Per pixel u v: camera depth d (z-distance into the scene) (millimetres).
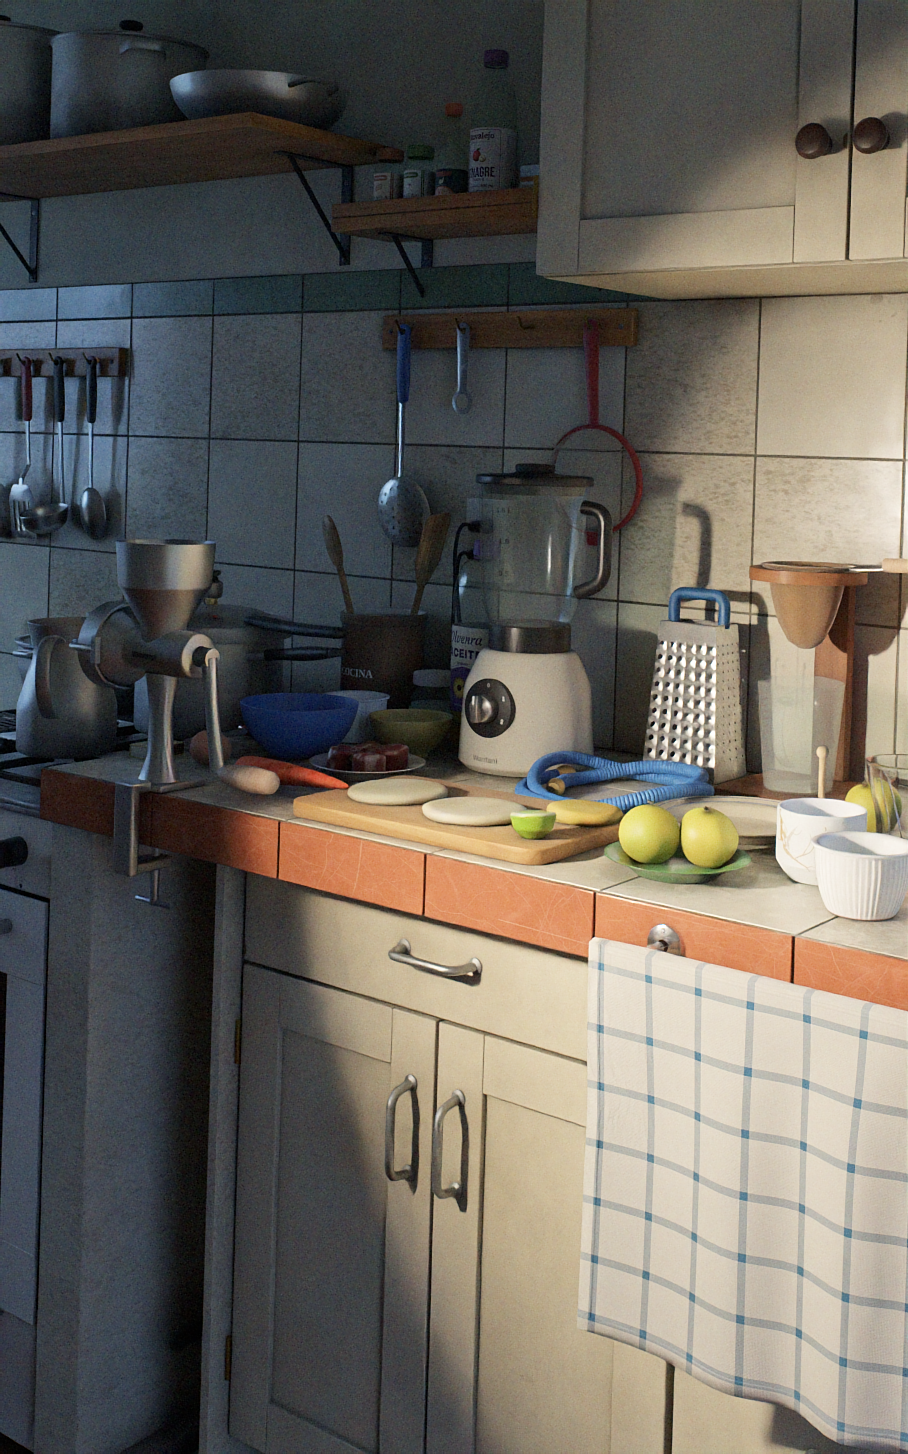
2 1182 2034
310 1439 1822
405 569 2417
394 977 1757
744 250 1752
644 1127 1398
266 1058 1869
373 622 2278
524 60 2310
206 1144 2090
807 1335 1304
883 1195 1262
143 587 1828
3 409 2993
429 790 1774
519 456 2296
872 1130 1265
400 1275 1747
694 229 1789
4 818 2054
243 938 1900
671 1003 1379
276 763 1875
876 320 1980
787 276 1831
